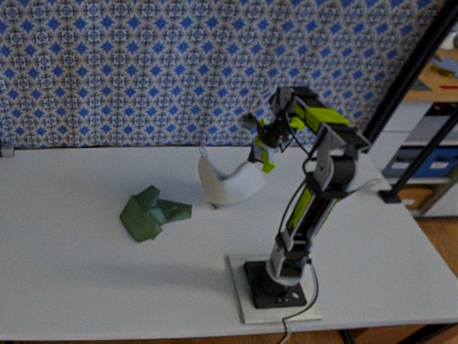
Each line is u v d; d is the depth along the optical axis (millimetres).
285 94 854
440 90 1356
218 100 1233
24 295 1015
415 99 1352
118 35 1079
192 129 1343
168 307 974
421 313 913
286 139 941
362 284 981
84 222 1171
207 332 930
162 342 1676
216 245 1094
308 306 864
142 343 1678
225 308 963
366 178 1252
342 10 981
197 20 1037
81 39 1086
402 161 1663
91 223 1167
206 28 1055
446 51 1575
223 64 1133
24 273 1060
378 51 1072
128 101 1252
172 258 1072
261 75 1159
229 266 1040
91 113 1298
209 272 1036
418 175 1774
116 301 993
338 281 992
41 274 1056
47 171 1326
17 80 1201
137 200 1216
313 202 796
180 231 1133
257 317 926
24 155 1388
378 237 1082
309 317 915
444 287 958
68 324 957
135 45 1098
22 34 1078
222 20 1031
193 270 1043
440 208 1904
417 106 1404
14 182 1298
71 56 1131
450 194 1809
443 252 1897
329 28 1024
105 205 1212
